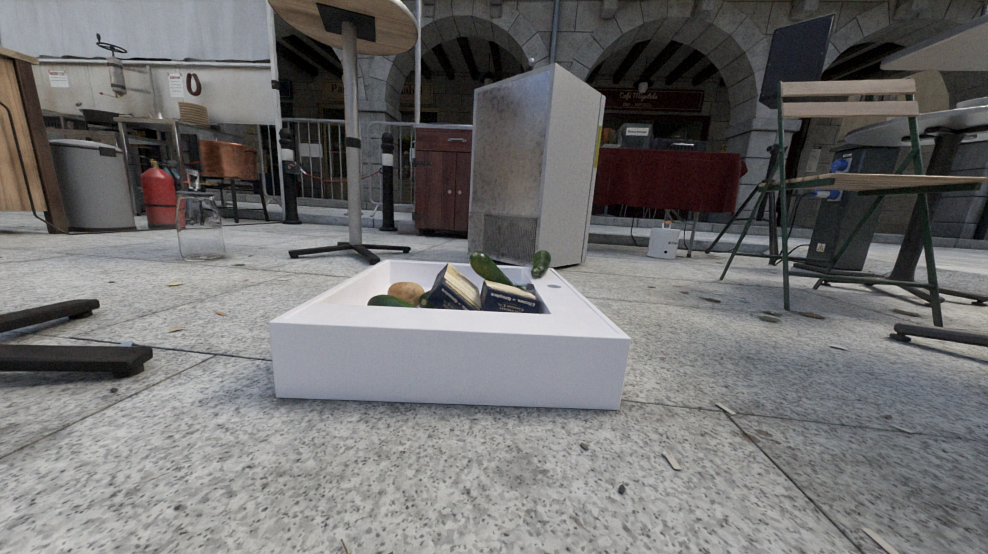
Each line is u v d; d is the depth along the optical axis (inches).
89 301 25.79
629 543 10.64
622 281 52.67
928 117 45.22
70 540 9.72
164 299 31.07
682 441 15.67
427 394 17.25
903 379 23.77
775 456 15.03
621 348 16.98
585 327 18.33
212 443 13.77
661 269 67.06
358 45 60.85
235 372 19.27
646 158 83.69
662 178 84.07
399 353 16.69
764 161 195.03
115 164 71.68
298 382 16.89
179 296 32.19
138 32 115.46
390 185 112.05
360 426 15.35
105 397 16.27
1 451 12.69
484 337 16.63
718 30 184.77
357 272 47.35
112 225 72.10
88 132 107.74
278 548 9.85
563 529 10.98
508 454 14.17
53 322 24.56
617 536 10.85
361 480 12.41
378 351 16.64
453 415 16.56
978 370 26.19
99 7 115.56
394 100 224.56
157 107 121.09
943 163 50.25
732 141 210.21
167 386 17.52
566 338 16.77
